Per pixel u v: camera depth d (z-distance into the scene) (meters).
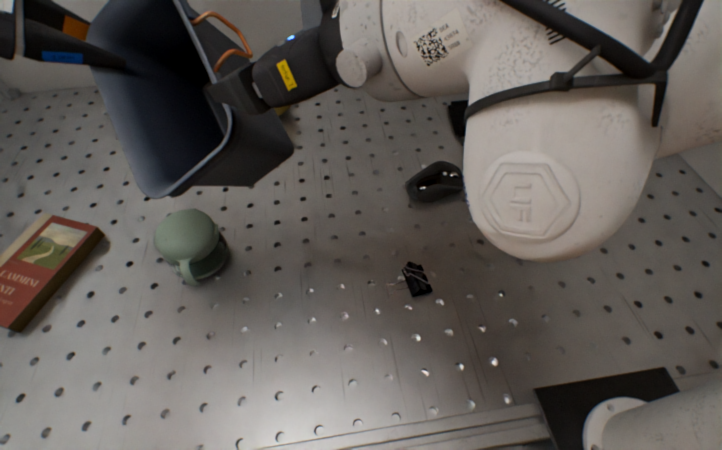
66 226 0.655
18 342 0.556
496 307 0.576
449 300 0.584
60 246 0.629
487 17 0.146
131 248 0.654
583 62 0.115
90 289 0.607
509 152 0.154
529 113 0.144
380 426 0.480
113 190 0.739
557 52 0.133
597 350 0.534
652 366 0.519
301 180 0.753
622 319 0.561
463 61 0.165
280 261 0.633
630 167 0.139
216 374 0.523
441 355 0.533
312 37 0.219
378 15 0.176
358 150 0.796
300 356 0.536
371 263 0.627
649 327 0.552
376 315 0.571
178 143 0.411
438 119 0.855
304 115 0.872
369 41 0.183
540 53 0.137
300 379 0.517
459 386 0.508
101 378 0.522
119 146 0.818
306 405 0.497
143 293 0.601
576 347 0.537
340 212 0.695
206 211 0.702
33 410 0.499
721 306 0.570
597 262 0.621
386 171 0.757
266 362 0.532
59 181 0.756
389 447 0.437
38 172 0.773
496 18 0.144
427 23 0.162
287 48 0.219
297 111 0.882
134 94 0.396
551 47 0.134
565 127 0.139
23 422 0.490
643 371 0.471
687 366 0.518
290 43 0.221
